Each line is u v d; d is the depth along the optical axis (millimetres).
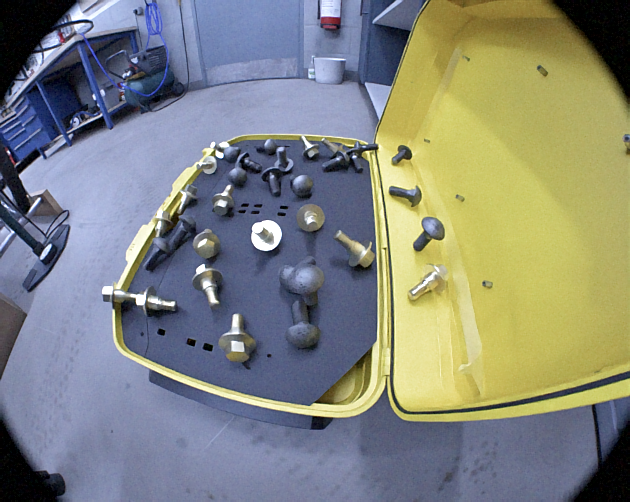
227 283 237
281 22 1046
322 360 194
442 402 142
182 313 214
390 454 220
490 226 187
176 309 216
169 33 992
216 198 278
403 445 227
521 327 126
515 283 143
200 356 189
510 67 125
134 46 970
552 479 126
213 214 300
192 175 349
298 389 178
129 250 249
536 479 138
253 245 268
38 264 358
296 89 1180
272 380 182
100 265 385
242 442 229
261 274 245
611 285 54
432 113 325
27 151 1315
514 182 151
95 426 190
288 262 255
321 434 243
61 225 455
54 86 854
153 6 708
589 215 73
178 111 1075
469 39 177
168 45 1087
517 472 159
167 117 1024
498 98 157
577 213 83
